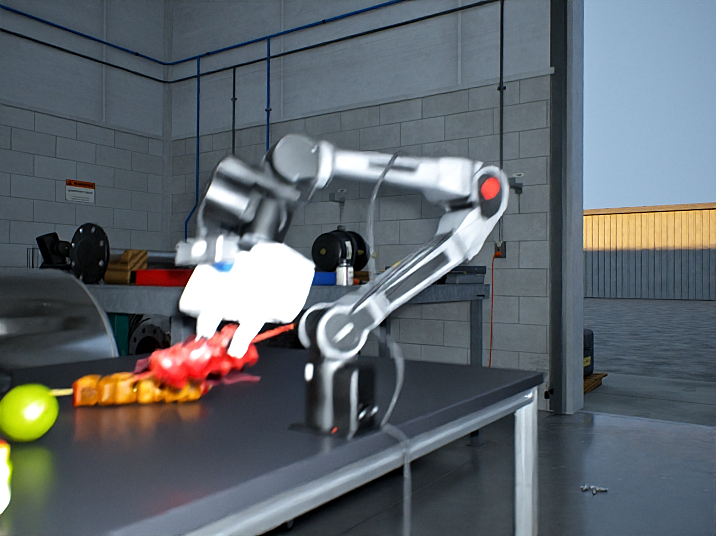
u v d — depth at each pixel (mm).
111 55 6340
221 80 6448
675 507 2626
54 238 5231
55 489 565
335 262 2901
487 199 855
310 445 716
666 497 2745
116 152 6379
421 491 2789
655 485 2902
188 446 709
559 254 4386
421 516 2497
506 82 4733
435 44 5075
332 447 708
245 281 716
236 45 6299
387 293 813
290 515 652
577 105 4554
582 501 2683
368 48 5439
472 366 1370
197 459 659
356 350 779
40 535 465
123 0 6460
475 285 3416
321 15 5735
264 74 6116
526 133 4639
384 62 5345
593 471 3103
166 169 6884
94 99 6181
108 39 6314
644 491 2819
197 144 6598
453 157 4966
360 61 5484
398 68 5266
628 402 4852
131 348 3329
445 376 1227
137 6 6598
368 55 5438
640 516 2521
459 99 4947
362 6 5483
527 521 1275
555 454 3396
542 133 4572
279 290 663
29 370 1274
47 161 5786
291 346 3389
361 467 775
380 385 1119
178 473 612
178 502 533
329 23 5682
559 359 4372
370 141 5409
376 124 5378
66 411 890
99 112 6225
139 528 488
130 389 936
